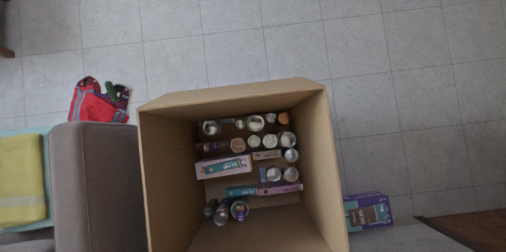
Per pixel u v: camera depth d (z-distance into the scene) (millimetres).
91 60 1445
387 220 1283
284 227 1059
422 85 1434
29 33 1455
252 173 1388
